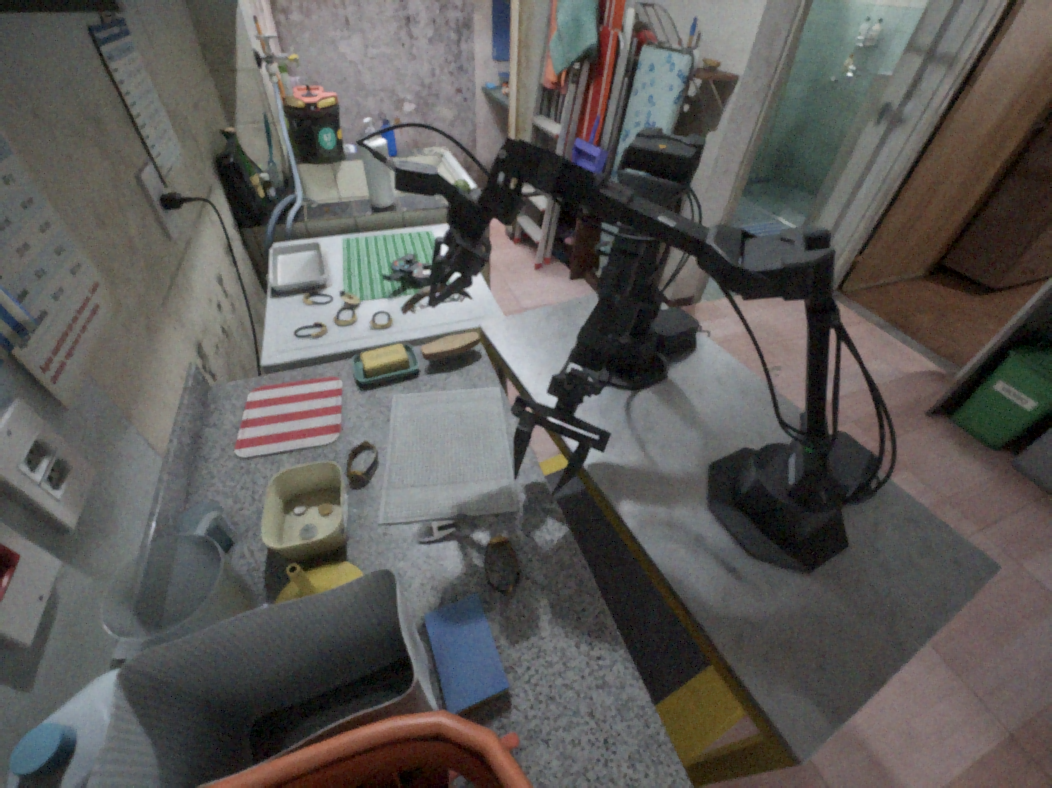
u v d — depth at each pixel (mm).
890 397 2199
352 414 790
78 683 399
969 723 1202
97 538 467
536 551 619
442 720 284
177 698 358
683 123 2242
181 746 343
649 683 978
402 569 591
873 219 2611
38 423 408
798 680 514
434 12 2927
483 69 3253
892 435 462
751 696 503
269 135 1433
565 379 524
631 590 1128
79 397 487
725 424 814
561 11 2181
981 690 1263
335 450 730
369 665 500
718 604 575
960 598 593
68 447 439
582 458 602
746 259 464
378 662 503
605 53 2187
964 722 1204
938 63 2122
